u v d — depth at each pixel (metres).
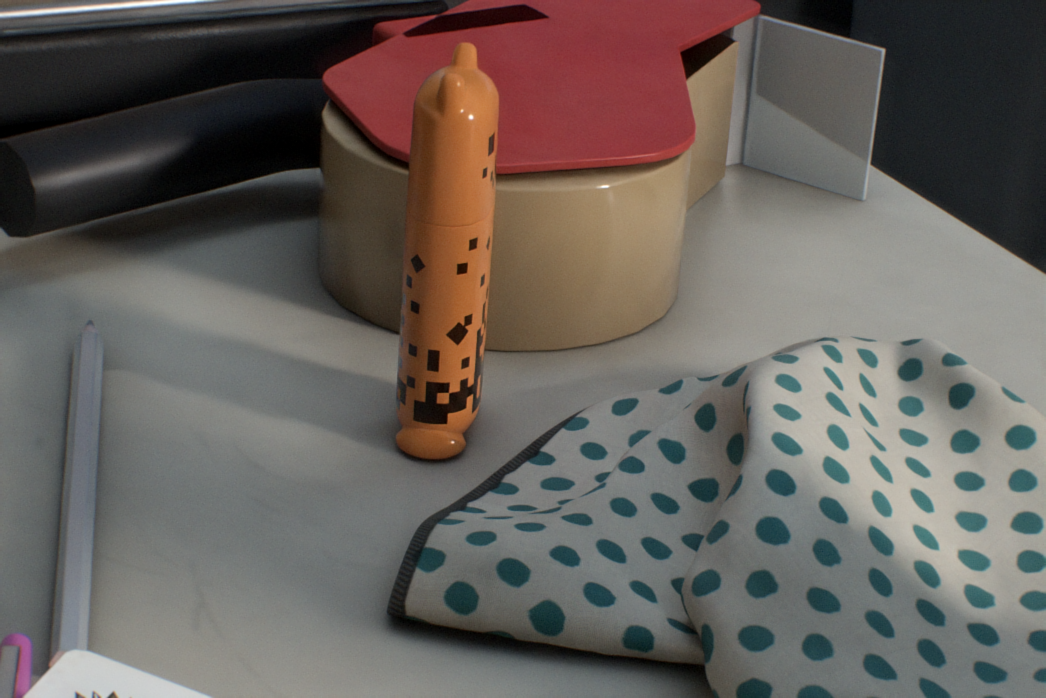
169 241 0.750
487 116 0.602
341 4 0.834
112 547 0.583
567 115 0.715
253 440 0.637
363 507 0.609
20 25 0.784
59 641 0.531
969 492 0.605
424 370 0.625
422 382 0.626
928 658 0.544
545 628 0.550
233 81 0.833
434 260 0.611
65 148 0.713
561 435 0.646
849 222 0.804
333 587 0.574
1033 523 0.595
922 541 0.580
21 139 0.711
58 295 0.709
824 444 0.581
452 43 0.768
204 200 0.782
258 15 0.830
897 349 0.651
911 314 0.741
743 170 0.841
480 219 0.612
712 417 0.614
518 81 0.739
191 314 0.704
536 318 0.692
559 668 0.549
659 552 0.581
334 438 0.641
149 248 0.744
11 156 0.708
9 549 0.579
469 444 0.644
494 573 0.557
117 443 0.630
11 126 0.828
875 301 0.747
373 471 0.626
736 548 0.548
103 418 0.642
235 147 0.751
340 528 0.599
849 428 0.593
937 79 2.076
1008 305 0.752
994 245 0.795
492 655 0.552
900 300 0.749
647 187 0.692
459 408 0.631
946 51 2.061
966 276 0.770
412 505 0.612
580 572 0.560
